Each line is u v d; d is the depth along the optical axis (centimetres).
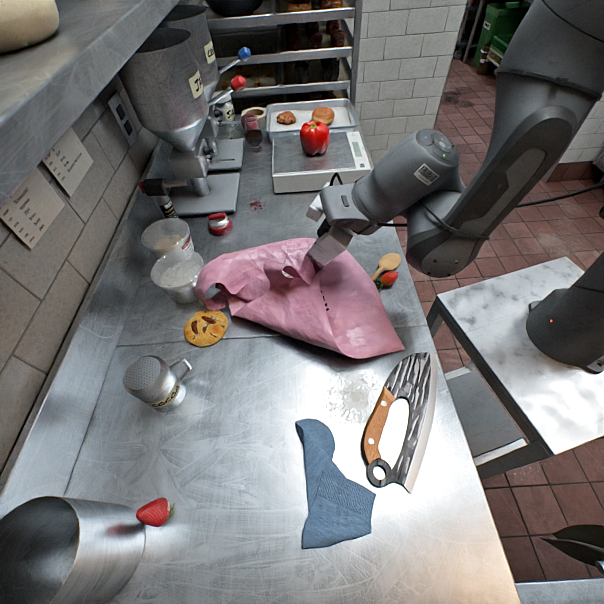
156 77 66.5
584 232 207.9
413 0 154.8
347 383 61.0
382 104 192.1
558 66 29.7
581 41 28.1
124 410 60.1
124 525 44.1
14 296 48.7
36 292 52.7
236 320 71.4
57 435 51.5
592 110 201.0
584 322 57.4
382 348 62.4
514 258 197.4
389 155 45.8
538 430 57.1
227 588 44.1
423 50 171.3
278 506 49.6
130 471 53.7
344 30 146.4
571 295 58.8
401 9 157.3
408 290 73.9
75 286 61.7
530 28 30.6
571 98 30.7
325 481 50.3
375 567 44.6
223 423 57.7
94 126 71.0
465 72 382.3
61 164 59.0
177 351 67.3
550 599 89.4
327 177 95.6
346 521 46.8
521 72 31.6
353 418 57.0
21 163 16.2
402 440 54.4
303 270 69.2
